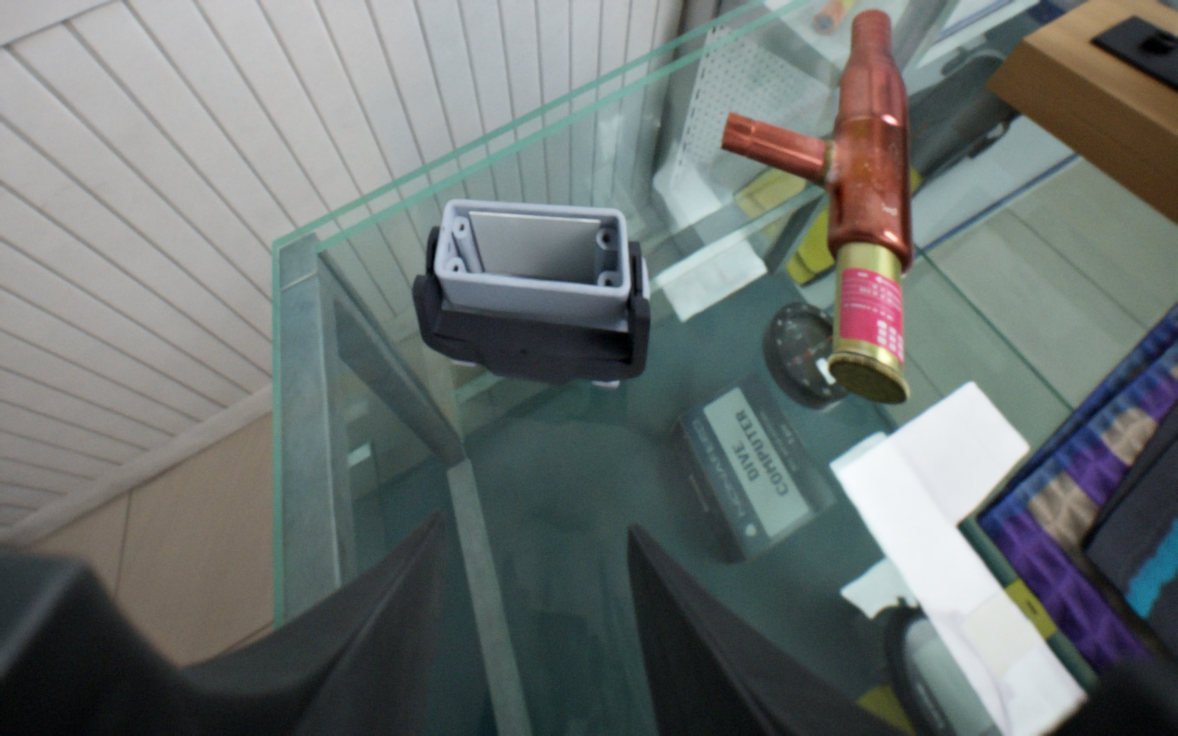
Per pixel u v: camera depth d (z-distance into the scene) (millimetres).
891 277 181
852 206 198
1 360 708
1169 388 161
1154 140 194
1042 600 139
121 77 531
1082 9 230
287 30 575
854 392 178
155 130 586
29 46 478
